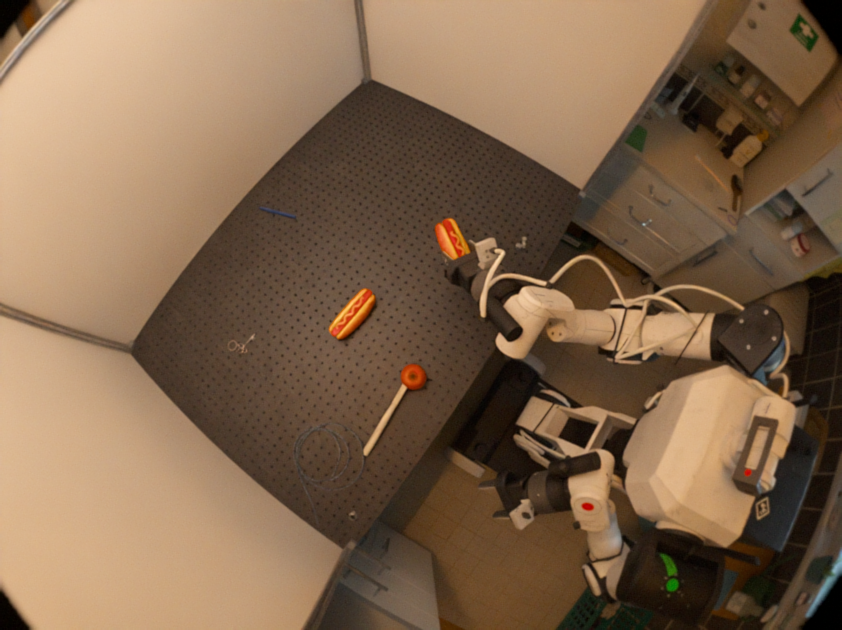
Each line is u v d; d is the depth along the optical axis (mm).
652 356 635
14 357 414
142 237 770
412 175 1058
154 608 280
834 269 834
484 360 918
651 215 1243
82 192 544
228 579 436
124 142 575
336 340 929
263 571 516
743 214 1013
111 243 687
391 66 1062
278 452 853
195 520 516
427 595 966
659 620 1089
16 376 388
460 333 936
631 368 1712
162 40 495
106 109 488
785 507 323
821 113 564
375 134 1101
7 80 232
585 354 1731
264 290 963
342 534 803
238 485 750
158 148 666
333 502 824
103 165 559
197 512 542
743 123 957
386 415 848
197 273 976
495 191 1047
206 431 861
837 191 591
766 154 939
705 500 370
